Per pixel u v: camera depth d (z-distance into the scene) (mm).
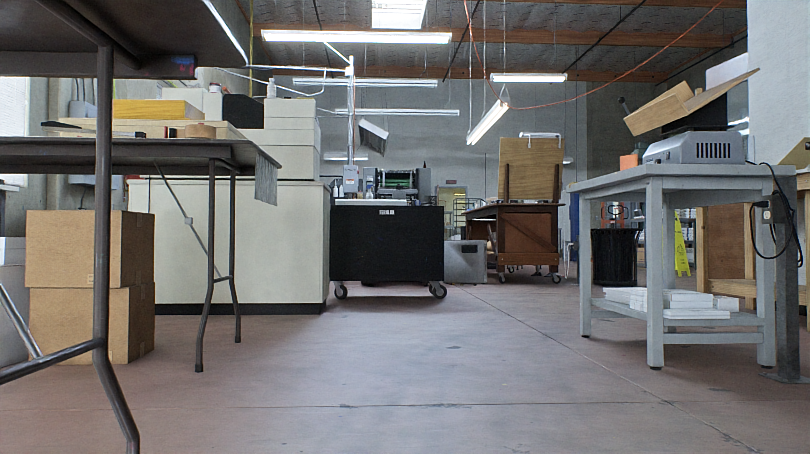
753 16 4357
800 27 3876
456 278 6571
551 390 1897
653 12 13120
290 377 2065
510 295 5194
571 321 3527
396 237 4789
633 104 17754
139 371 2151
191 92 3807
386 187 7149
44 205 5263
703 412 1659
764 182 2250
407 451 1344
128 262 2324
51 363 795
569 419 1589
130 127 2350
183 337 2903
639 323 3451
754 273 4157
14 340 2273
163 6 875
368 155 17224
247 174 2779
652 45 14419
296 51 15741
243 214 3783
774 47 4127
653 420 1583
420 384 1971
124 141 2090
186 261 3753
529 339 2878
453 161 17372
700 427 1525
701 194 2691
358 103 17250
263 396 1813
